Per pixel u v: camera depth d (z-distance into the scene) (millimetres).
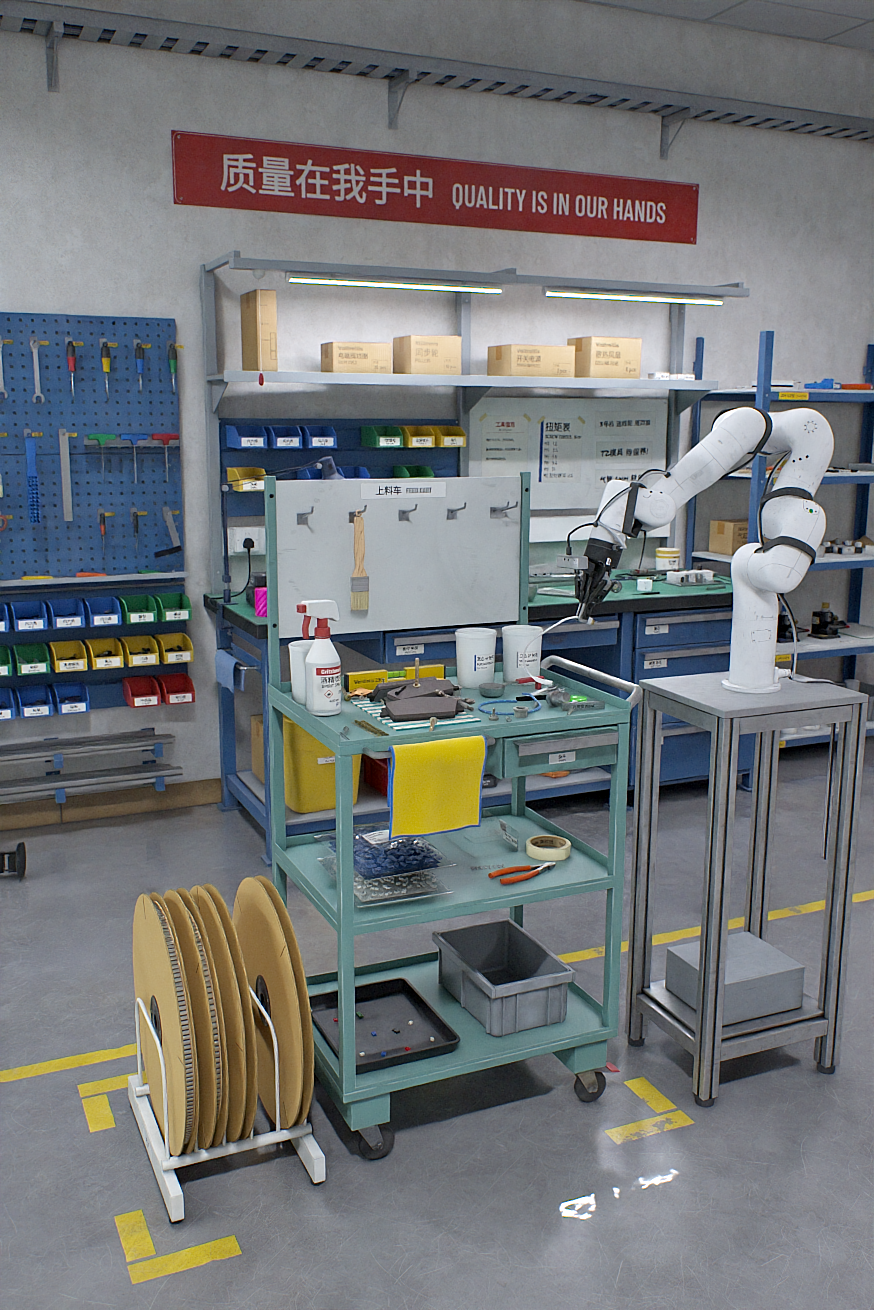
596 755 2340
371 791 4229
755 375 5201
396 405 4536
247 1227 2157
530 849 2535
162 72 3973
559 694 2363
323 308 4349
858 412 5478
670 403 5001
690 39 4766
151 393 4130
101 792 4333
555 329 4756
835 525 5546
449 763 2134
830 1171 2325
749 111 4732
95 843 4094
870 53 5138
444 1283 2020
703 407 5119
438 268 4504
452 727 2240
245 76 4086
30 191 3875
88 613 4054
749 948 2736
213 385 4151
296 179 4217
